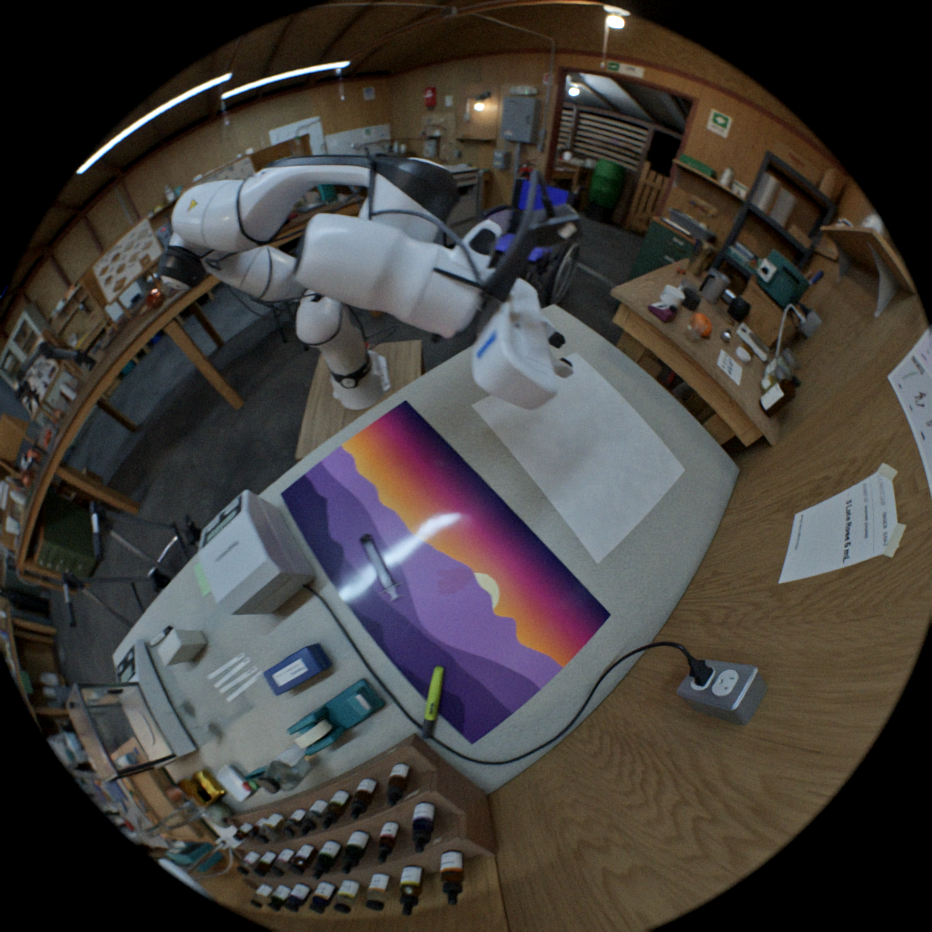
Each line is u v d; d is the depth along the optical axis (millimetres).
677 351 589
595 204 2813
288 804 237
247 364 1692
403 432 573
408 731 358
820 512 203
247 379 1630
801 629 139
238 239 210
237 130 861
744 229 823
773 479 384
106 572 1002
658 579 460
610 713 333
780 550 261
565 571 470
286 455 1396
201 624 399
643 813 116
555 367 293
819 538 184
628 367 669
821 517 197
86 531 942
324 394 839
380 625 431
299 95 873
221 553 333
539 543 490
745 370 525
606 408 610
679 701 240
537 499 523
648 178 2100
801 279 339
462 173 1408
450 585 461
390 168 174
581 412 602
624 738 257
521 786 289
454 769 324
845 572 111
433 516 507
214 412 1526
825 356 299
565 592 456
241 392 1585
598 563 476
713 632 292
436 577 466
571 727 358
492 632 431
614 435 581
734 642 237
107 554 1058
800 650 122
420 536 493
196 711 311
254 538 345
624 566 472
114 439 1469
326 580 458
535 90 849
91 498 1112
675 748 175
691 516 509
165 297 783
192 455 1395
